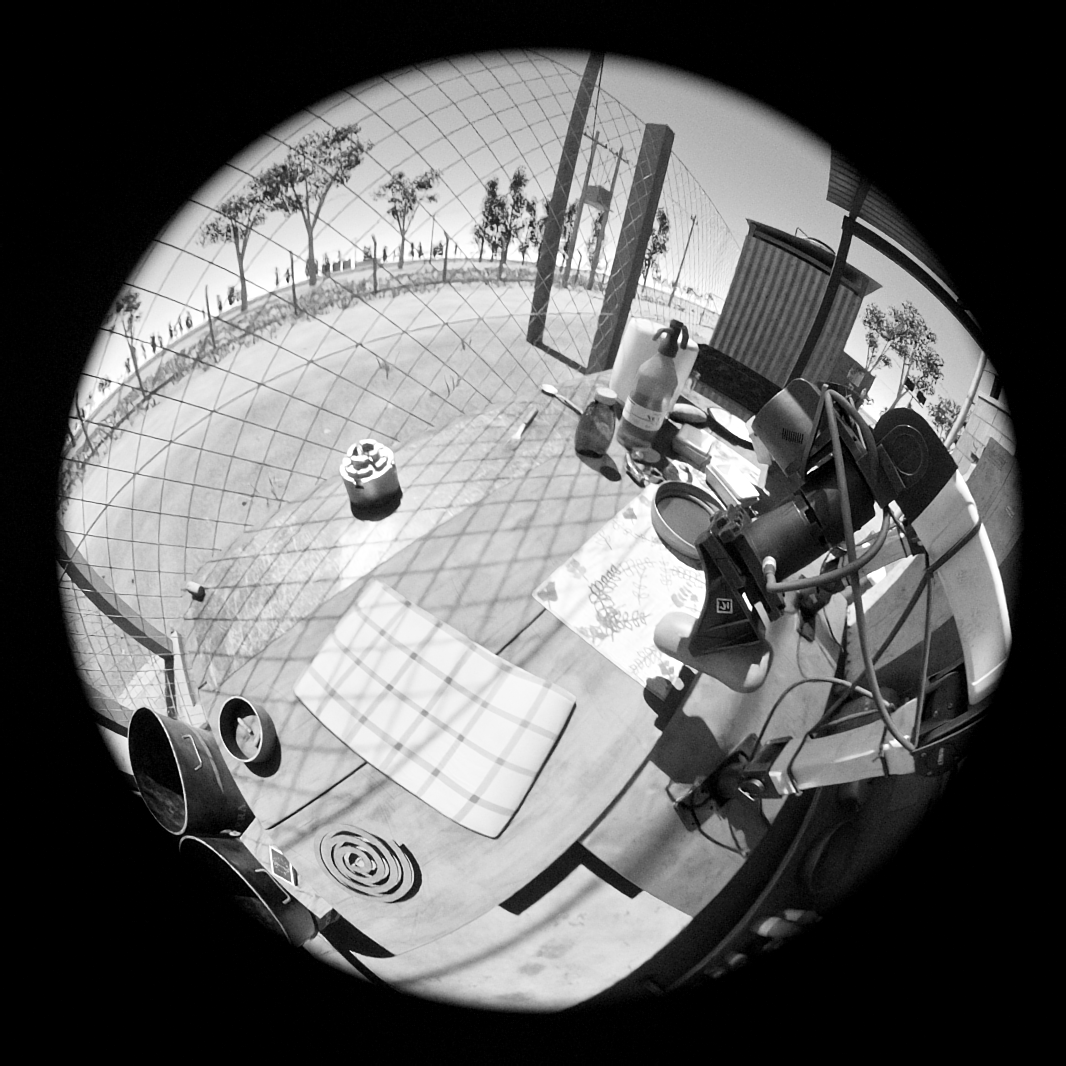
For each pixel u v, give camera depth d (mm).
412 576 396
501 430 648
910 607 90
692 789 304
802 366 1083
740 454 807
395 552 414
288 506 429
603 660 361
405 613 347
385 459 434
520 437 640
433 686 299
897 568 933
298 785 181
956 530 51
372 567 391
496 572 423
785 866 311
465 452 581
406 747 249
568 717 309
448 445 588
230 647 253
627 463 619
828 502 148
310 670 271
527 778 242
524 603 399
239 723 194
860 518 132
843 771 120
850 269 755
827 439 139
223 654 242
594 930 337
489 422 663
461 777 230
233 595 301
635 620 403
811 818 440
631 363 655
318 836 135
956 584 51
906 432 74
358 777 216
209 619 261
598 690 335
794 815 583
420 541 434
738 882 403
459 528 461
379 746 242
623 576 449
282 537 387
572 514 516
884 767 72
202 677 205
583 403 799
